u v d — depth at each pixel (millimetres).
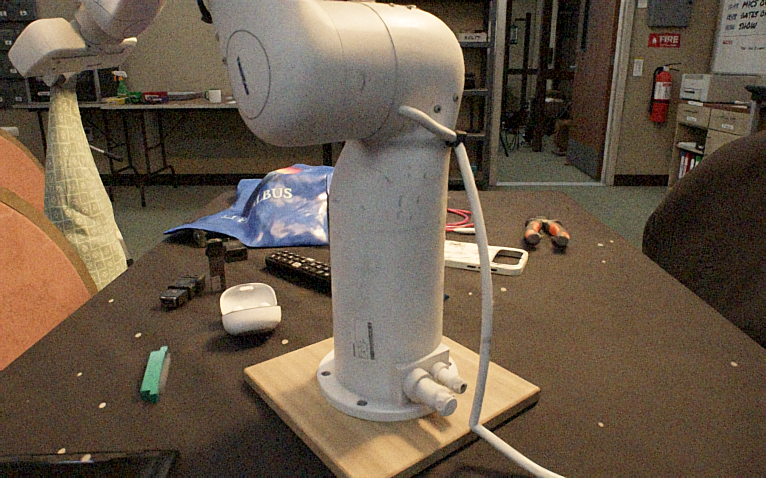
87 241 884
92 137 4454
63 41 733
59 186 853
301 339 582
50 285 684
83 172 878
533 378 510
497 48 4240
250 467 398
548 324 615
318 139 350
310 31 310
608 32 4469
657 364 532
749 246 764
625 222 3553
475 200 385
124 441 424
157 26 4211
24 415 453
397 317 417
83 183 876
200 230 867
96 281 902
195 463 401
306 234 873
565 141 6449
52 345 565
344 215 404
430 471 395
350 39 327
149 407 466
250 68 324
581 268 779
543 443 423
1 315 613
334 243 424
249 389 493
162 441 424
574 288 711
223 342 576
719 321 611
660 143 4472
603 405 469
